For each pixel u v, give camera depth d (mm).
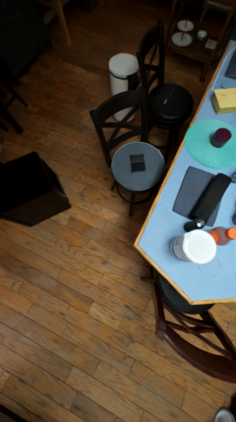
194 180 911
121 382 1382
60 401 1343
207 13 2823
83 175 1923
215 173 932
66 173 1926
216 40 2235
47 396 1351
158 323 657
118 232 1741
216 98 1018
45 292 1561
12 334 1462
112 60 1628
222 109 1006
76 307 1530
